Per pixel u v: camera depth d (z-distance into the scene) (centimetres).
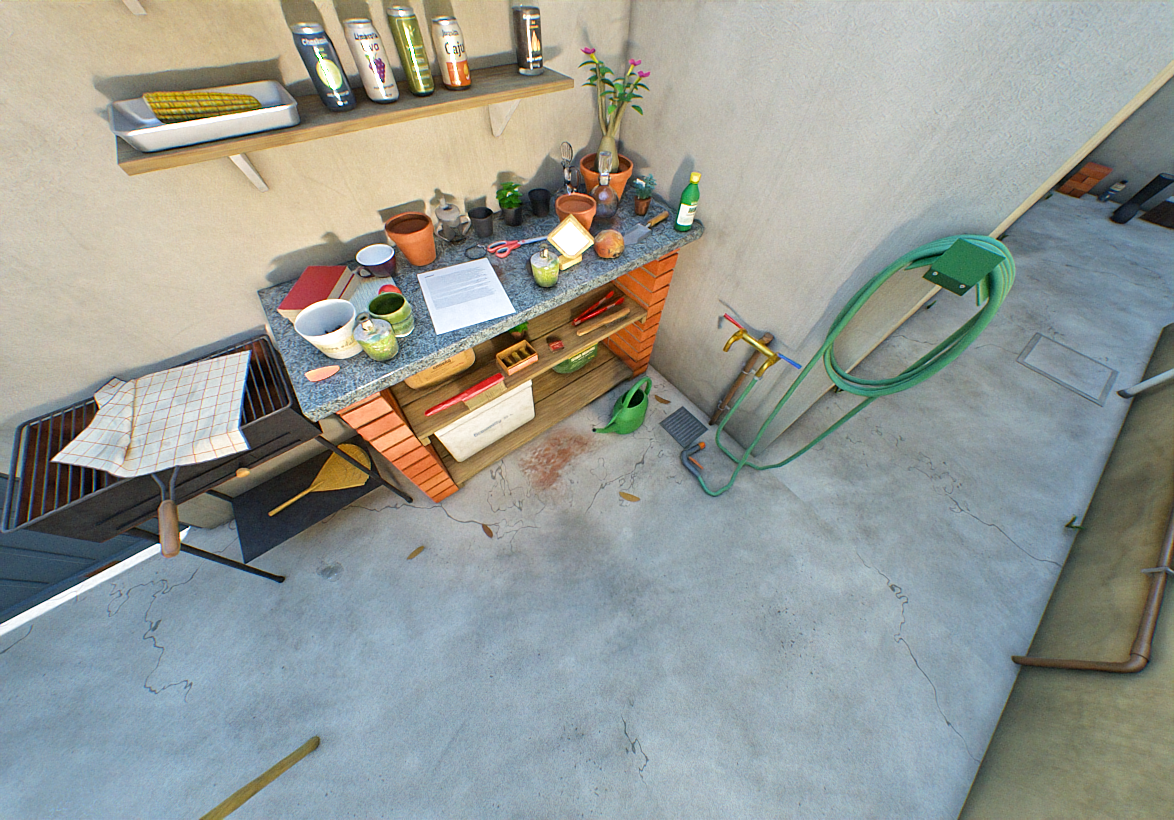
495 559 137.2
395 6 77.3
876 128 77.3
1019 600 134.3
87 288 77.2
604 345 195.8
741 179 106.0
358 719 109.6
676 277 147.6
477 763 104.8
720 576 136.1
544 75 91.7
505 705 112.5
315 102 75.3
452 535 141.9
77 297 77.2
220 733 106.9
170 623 122.4
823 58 78.4
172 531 67.5
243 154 74.4
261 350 101.3
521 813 99.4
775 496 155.3
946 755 108.8
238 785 100.9
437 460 135.2
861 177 83.5
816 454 167.9
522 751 106.6
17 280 70.7
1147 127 302.0
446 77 80.0
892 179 79.3
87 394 89.2
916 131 72.8
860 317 98.9
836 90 79.3
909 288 86.8
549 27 97.4
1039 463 168.6
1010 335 220.3
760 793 103.0
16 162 62.1
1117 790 83.0
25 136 61.0
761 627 126.8
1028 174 64.4
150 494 80.7
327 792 100.6
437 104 76.8
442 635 122.7
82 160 66.1
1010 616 131.1
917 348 211.3
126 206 72.9
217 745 105.4
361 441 143.1
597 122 125.2
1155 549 120.7
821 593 133.7
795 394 129.5
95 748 104.3
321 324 83.8
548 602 129.4
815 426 177.1
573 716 111.5
